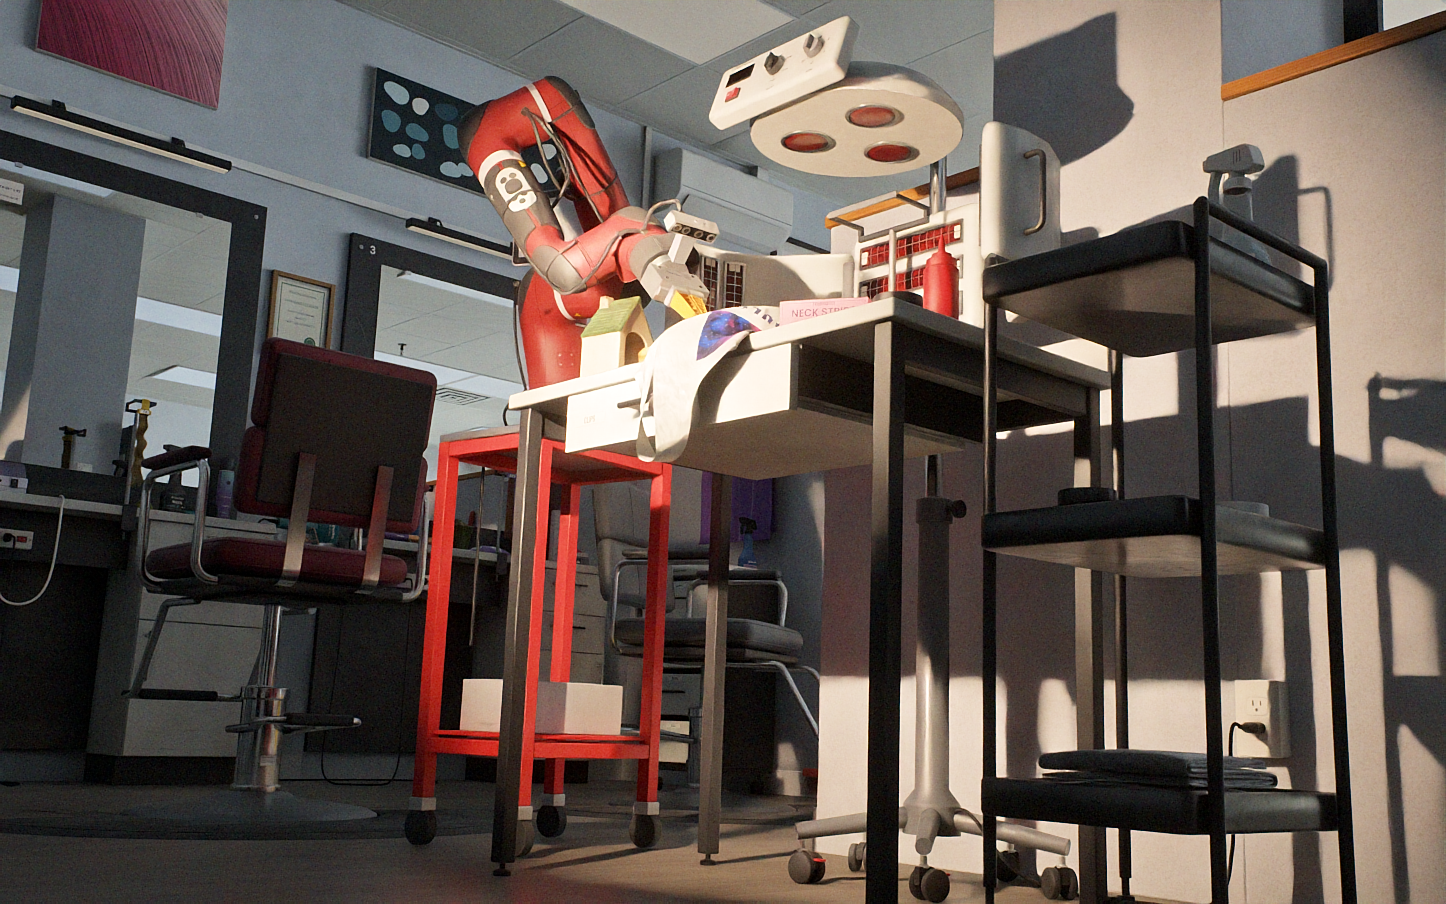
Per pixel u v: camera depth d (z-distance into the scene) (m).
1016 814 1.655
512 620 2.359
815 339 1.925
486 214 5.965
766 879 2.391
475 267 5.864
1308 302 1.824
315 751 5.159
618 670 6.178
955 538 2.805
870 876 1.707
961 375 1.914
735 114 2.399
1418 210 2.229
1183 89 2.575
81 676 4.643
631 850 2.822
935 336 1.886
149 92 5.039
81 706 4.633
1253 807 1.588
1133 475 2.528
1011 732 2.639
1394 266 2.242
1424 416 2.173
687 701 5.207
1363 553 2.209
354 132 5.579
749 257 2.736
